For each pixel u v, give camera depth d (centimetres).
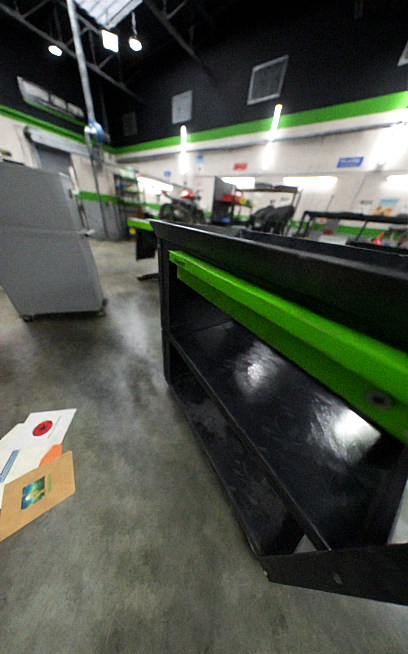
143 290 236.0
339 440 42.8
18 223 112.6
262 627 46.6
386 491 35.0
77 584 48.9
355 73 385.7
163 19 406.8
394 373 13.1
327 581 27.9
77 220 131.6
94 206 499.9
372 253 42.1
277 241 61.5
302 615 48.7
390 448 42.5
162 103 680.0
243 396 50.7
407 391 12.7
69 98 749.9
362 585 22.8
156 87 670.4
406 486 32.1
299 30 410.2
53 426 82.0
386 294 13.5
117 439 80.6
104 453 75.5
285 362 65.7
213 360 62.3
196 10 484.1
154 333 154.7
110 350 130.1
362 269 13.5
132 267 324.6
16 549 52.6
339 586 26.1
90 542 55.2
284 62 443.9
